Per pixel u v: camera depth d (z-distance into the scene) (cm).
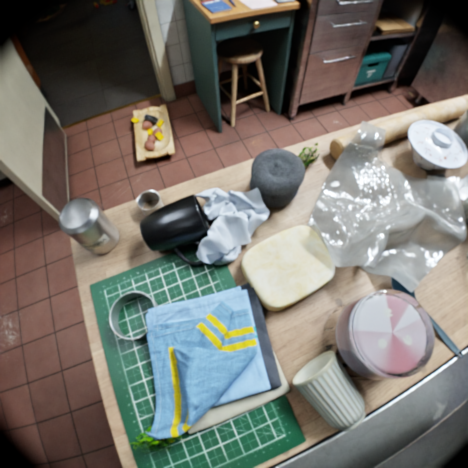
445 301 44.3
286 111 195.1
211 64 143.4
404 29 154.3
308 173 56.6
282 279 43.2
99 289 45.5
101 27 264.9
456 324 42.5
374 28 154.7
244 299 43.3
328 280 43.3
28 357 121.7
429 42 170.5
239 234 47.3
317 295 45.3
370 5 129.3
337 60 151.8
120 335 39.6
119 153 178.5
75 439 106.5
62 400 113.7
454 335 41.7
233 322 41.6
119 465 102.7
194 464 34.4
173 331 40.7
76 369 120.1
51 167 147.9
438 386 38.4
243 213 50.0
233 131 186.1
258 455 34.9
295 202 53.4
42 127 148.8
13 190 167.2
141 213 52.6
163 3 142.3
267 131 186.2
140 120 183.6
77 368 120.3
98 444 106.1
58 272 141.6
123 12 280.4
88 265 47.8
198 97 202.9
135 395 38.3
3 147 103.4
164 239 43.5
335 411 32.6
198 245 49.1
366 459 34.4
